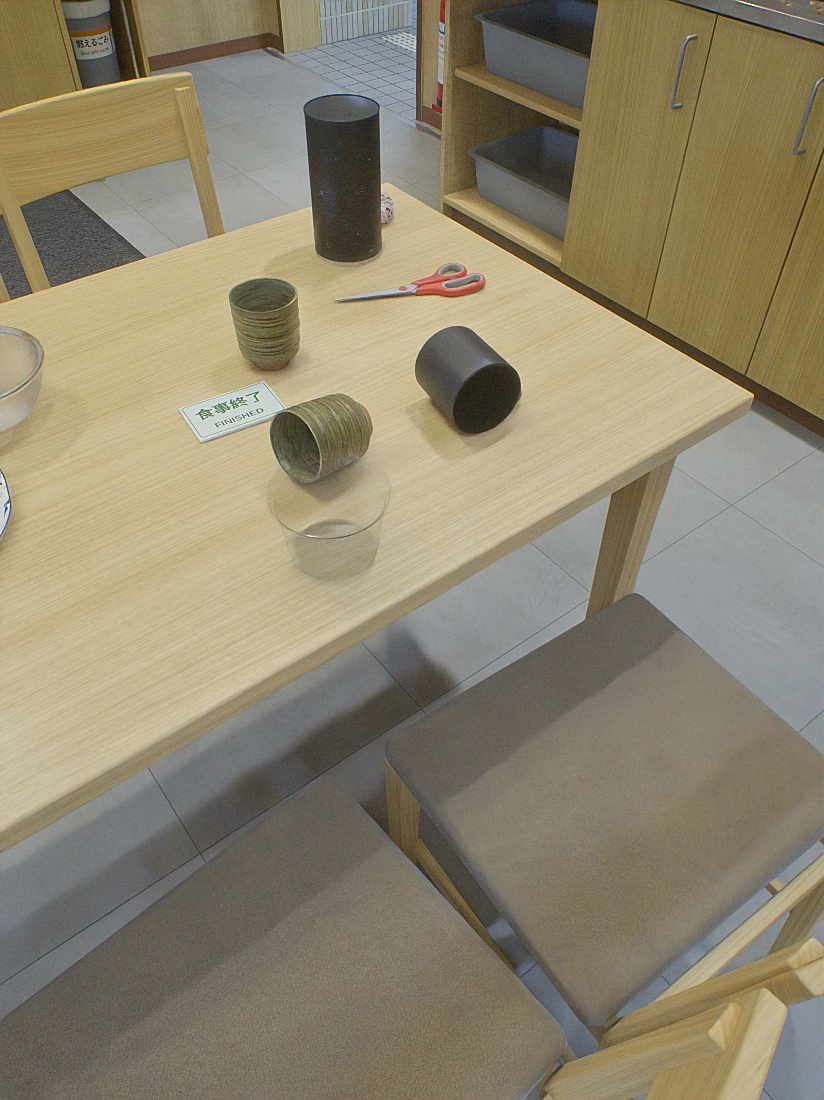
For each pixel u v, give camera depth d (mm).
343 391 1016
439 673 1604
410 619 1694
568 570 1789
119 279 1195
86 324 1113
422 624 1686
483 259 1243
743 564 1805
